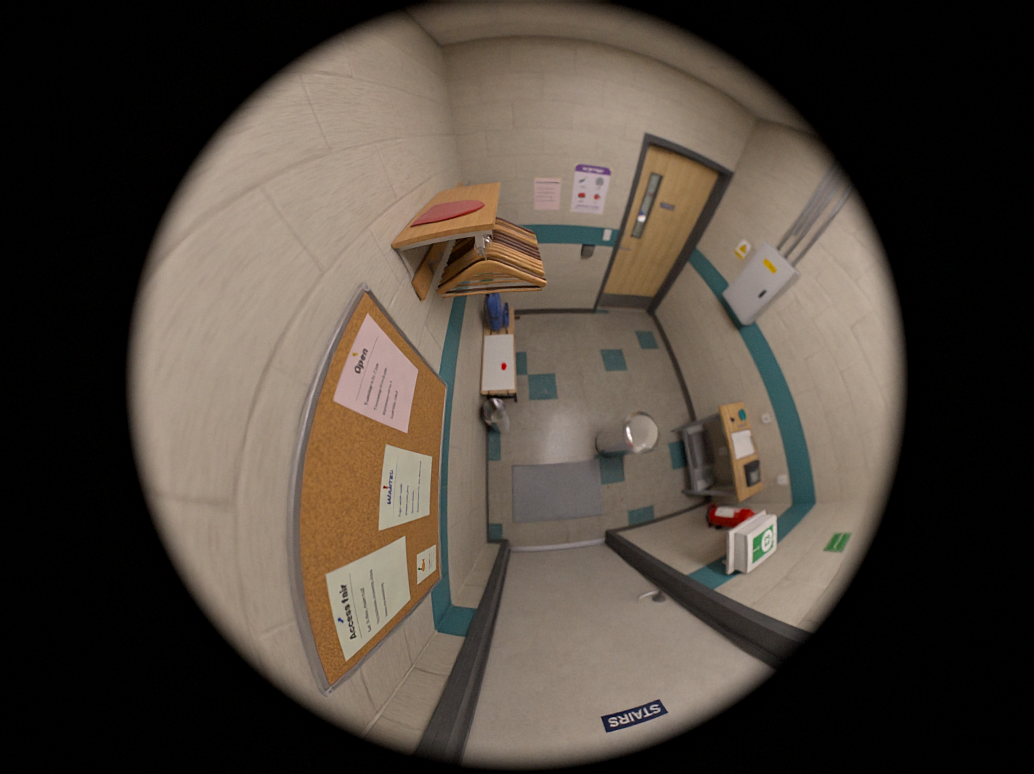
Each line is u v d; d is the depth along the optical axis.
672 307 2.010
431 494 0.616
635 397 1.986
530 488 1.666
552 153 0.887
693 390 1.779
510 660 0.310
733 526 0.645
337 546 0.204
